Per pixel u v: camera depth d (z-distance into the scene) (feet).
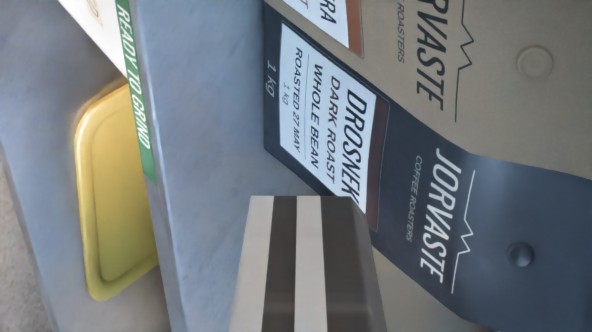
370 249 0.319
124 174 3.929
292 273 0.283
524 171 1.829
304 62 2.173
